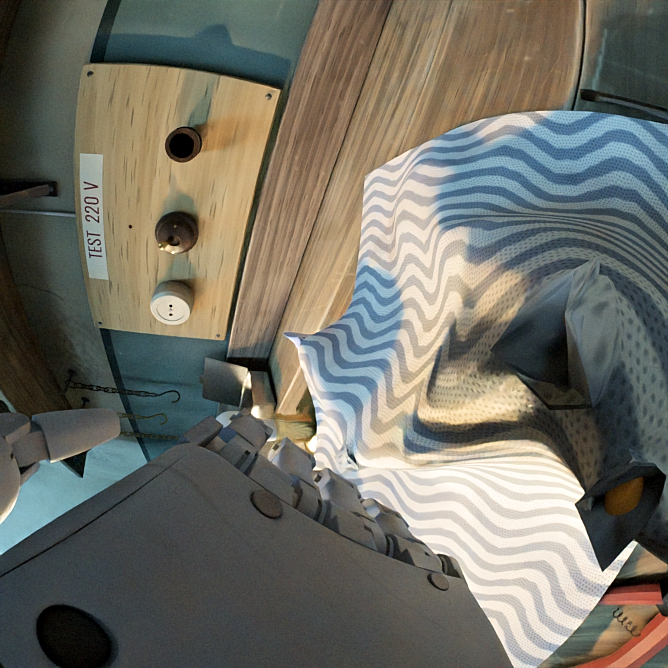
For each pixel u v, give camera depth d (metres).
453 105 0.160
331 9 0.224
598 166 0.068
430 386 0.075
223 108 0.279
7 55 0.132
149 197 0.322
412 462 0.087
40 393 0.425
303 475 0.063
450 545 0.106
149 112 0.259
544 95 0.089
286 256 0.431
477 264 0.074
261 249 0.414
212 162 0.317
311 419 0.278
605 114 0.055
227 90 0.267
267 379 0.529
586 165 0.075
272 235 0.403
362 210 0.281
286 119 0.306
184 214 0.346
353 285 0.284
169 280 0.405
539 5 0.059
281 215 0.387
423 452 0.080
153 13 0.196
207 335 0.493
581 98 0.066
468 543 0.096
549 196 0.093
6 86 0.166
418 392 0.093
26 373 0.377
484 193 0.125
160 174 0.309
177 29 0.220
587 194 0.074
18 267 0.336
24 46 0.141
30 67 0.170
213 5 0.210
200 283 0.422
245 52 0.259
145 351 0.518
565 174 0.087
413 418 0.081
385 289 0.222
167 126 0.276
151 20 0.202
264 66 0.274
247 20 0.232
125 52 0.218
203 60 0.254
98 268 0.361
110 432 0.065
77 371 0.515
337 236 0.331
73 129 0.255
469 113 0.147
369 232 0.261
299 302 0.432
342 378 0.191
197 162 0.312
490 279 0.057
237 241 0.393
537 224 0.058
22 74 0.170
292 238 0.414
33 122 0.223
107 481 1.023
